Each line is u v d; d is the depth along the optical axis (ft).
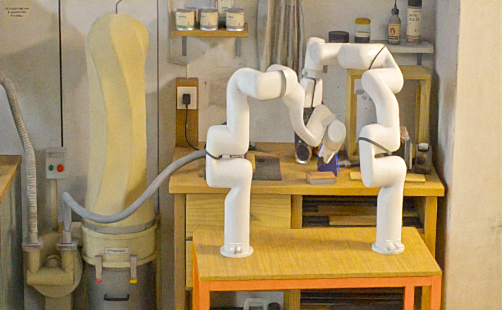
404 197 19.161
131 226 18.502
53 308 19.647
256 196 17.631
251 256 16.486
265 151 19.007
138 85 18.364
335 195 19.201
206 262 16.272
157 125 19.272
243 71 16.240
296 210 17.742
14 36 19.134
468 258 17.885
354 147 18.675
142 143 18.646
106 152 18.357
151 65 19.251
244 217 16.403
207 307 15.942
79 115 19.404
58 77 19.275
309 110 18.461
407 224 18.085
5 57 19.201
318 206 18.625
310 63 17.753
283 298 19.908
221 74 19.292
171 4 19.057
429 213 17.772
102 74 18.155
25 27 19.107
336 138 16.749
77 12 19.067
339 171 17.926
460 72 17.315
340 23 19.146
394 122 16.448
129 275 18.699
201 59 19.240
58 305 19.637
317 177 17.597
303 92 16.559
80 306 20.062
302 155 18.604
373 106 19.424
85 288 19.773
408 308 17.730
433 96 19.167
